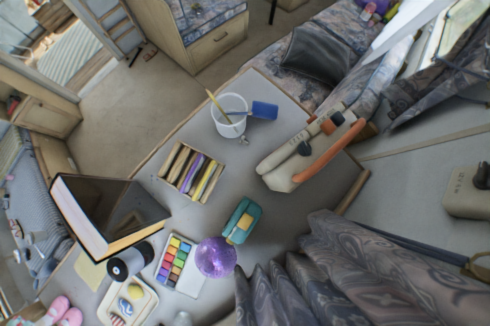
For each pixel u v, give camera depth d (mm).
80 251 377
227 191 420
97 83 1392
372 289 116
